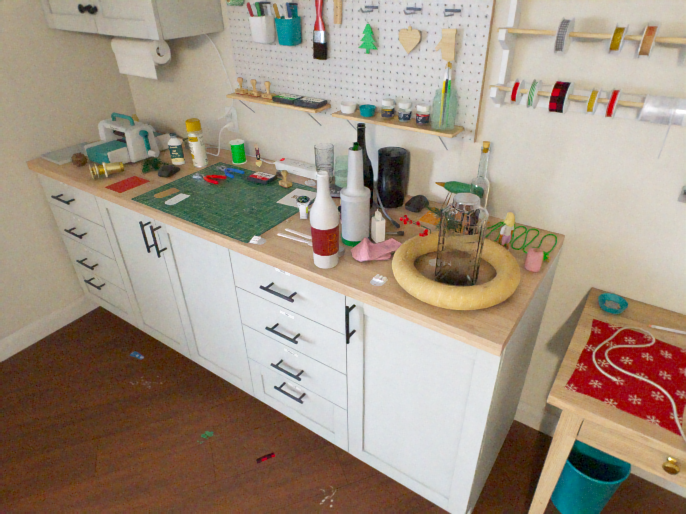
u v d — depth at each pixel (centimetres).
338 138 185.8
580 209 145.6
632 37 111.5
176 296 197.0
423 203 166.8
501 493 172.2
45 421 202.3
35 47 206.8
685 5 110.5
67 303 254.6
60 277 247.0
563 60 129.8
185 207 171.9
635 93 123.9
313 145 194.8
